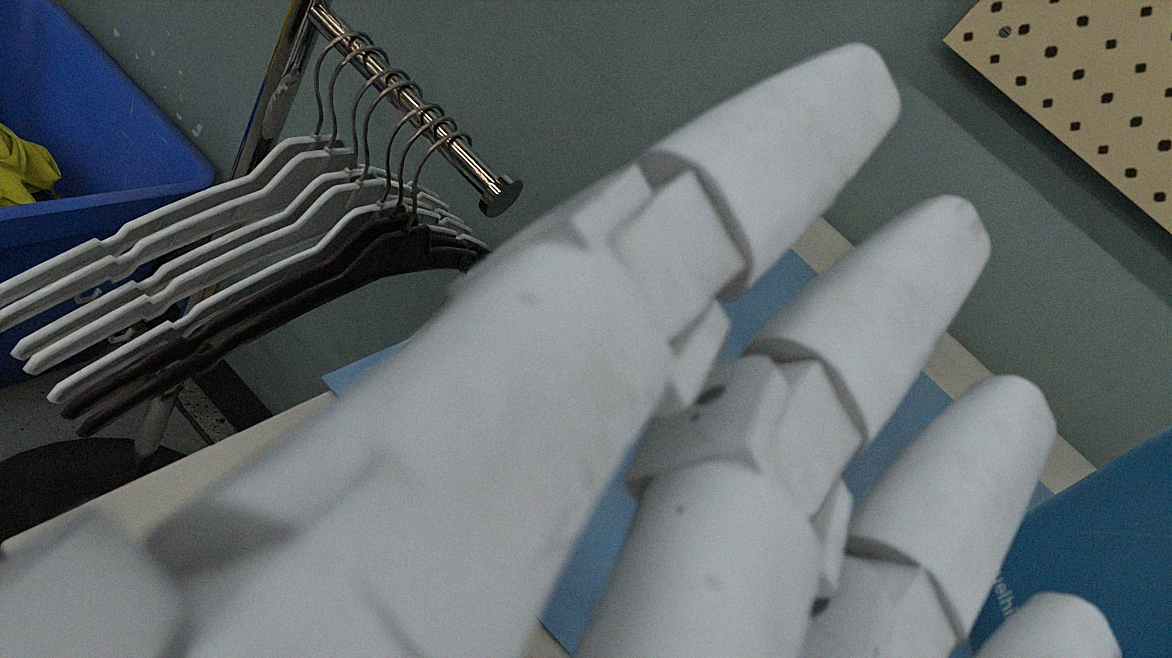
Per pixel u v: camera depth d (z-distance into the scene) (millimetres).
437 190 853
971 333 625
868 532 67
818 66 65
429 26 791
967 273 75
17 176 939
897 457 75
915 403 462
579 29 711
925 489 68
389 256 553
